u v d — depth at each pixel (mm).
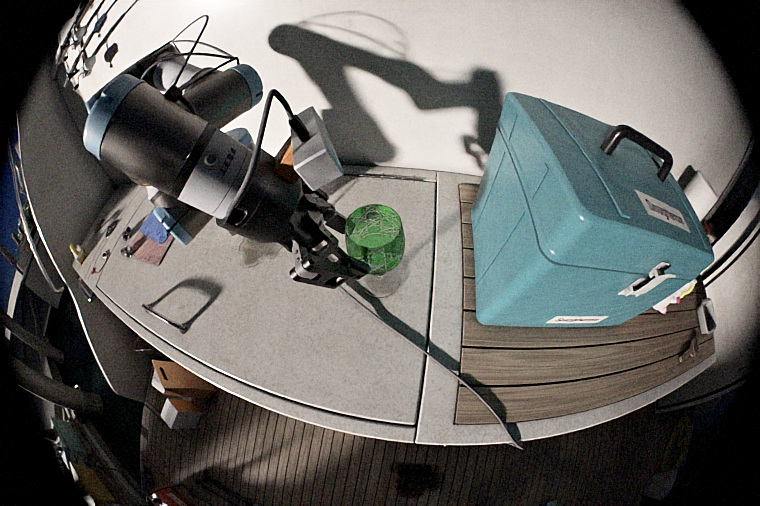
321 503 678
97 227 562
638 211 124
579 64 242
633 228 115
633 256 134
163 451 679
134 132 77
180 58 179
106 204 669
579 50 218
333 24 288
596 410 227
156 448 673
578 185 139
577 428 220
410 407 283
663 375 204
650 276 141
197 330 346
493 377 291
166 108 91
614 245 131
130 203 615
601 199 131
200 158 118
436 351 326
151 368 1017
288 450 850
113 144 69
